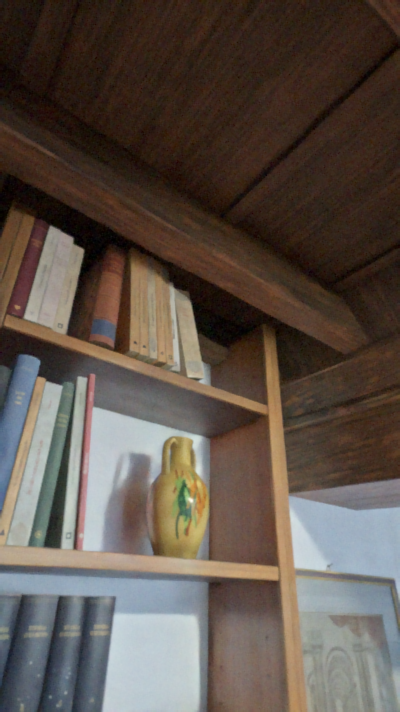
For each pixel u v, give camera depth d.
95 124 0.689
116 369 0.735
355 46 0.575
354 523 1.255
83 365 0.725
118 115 0.673
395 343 0.940
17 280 0.662
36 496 0.573
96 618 0.558
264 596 0.760
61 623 0.535
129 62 0.607
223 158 0.726
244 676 0.741
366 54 0.582
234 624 0.795
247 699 0.723
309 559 1.087
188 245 0.747
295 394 1.158
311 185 0.764
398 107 0.640
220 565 0.682
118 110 0.666
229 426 0.966
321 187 0.766
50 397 0.641
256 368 0.985
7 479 0.562
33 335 0.645
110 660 0.721
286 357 1.164
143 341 0.744
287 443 1.170
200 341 1.048
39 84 0.629
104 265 0.777
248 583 0.798
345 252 0.902
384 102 0.635
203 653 0.822
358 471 0.967
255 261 0.834
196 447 1.008
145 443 0.927
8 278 0.652
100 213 0.696
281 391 1.192
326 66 0.597
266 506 0.823
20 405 0.606
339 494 1.075
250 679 0.730
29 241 0.705
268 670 0.707
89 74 0.625
